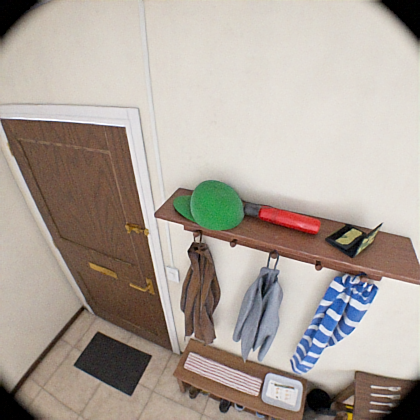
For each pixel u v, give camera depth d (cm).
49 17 74.9
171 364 201.0
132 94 82.1
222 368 156.7
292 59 58.9
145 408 171.3
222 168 85.5
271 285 96.0
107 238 142.1
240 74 65.8
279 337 133.7
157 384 187.0
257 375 154.5
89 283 195.3
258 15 55.7
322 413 126.4
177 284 141.5
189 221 79.4
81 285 202.9
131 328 215.4
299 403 137.6
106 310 217.4
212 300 121.7
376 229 64.5
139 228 121.8
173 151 89.3
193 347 171.0
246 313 105.4
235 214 75.8
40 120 105.5
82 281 197.3
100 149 101.1
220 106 73.3
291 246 69.8
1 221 145.9
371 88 55.4
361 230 75.5
